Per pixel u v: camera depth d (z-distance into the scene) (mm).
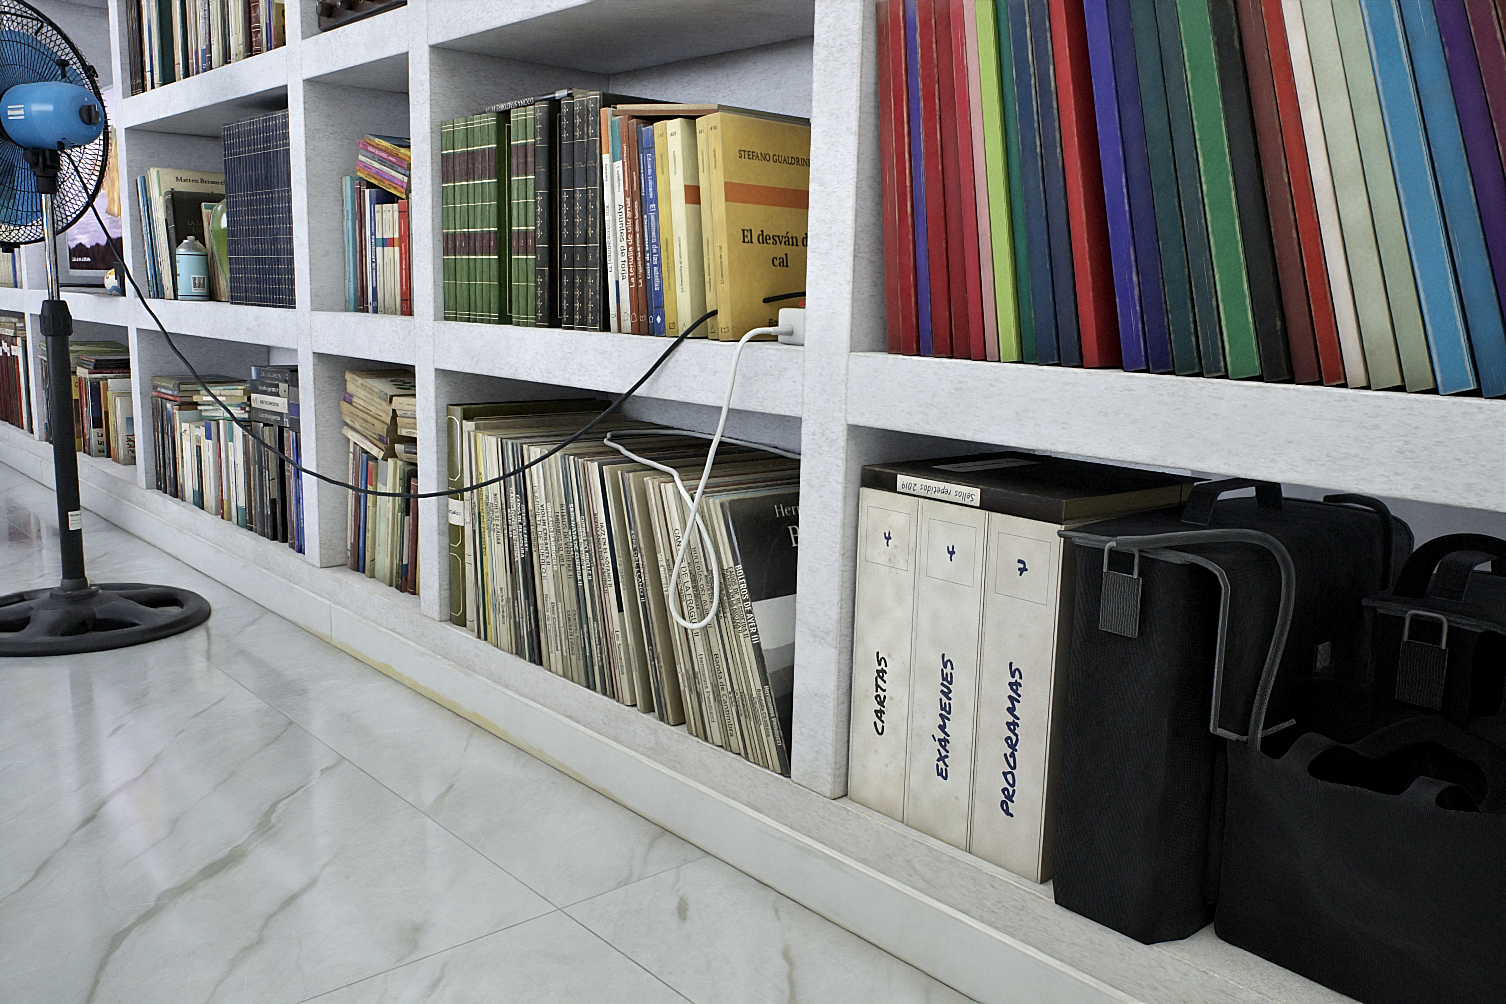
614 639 1604
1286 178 912
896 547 1236
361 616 2186
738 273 1399
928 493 1204
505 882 1387
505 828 1524
